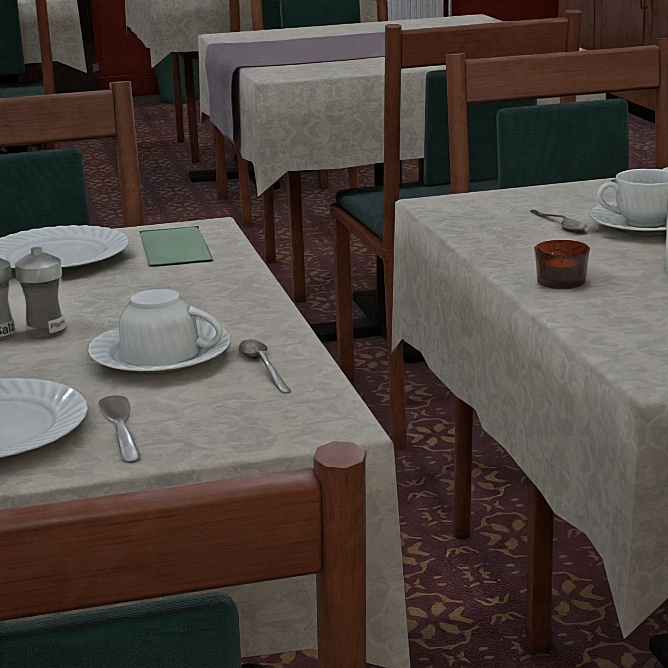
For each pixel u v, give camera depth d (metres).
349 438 1.265
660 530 1.361
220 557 0.886
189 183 5.317
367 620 1.309
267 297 1.649
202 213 4.899
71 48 4.681
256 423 1.304
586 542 2.597
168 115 6.583
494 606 2.400
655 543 1.363
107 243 1.841
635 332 1.493
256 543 0.888
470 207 1.993
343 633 0.928
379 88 3.073
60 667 0.889
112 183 5.363
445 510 2.738
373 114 3.088
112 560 0.869
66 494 1.200
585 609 2.380
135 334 1.421
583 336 1.487
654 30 5.754
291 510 0.884
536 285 1.653
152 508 0.861
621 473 1.366
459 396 1.843
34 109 2.183
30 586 0.863
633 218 1.834
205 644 0.907
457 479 2.580
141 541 0.868
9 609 0.867
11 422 1.309
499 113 2.385
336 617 0.923
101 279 1.739
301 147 3.072
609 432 1.388
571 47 2.809
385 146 2.797
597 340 1.475
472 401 1.808
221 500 0.869
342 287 3.288
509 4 7.414
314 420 1.306
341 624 0.925
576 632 2.314
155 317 1.417
